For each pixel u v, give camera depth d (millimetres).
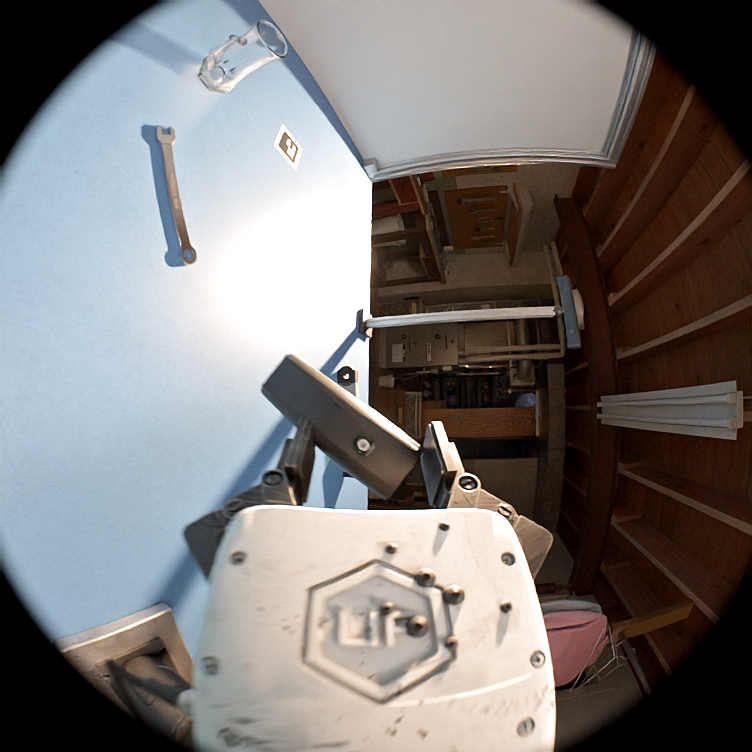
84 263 124
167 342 211
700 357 786
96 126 88
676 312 972
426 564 66
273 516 77
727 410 396
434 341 3086
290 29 262
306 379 160
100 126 92
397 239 2142
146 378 189
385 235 2105
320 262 491
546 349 2622
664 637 385
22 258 69
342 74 409
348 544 71
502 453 5216
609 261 1609
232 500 98
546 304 2936
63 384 113
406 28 279
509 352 2987
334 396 154
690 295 819
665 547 761
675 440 981
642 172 920
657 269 935
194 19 102
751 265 340
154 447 190
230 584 54
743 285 414
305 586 57
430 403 3793
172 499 198
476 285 2920
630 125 336
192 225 226
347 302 602
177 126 171
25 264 73
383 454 140
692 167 491
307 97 401
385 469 138
